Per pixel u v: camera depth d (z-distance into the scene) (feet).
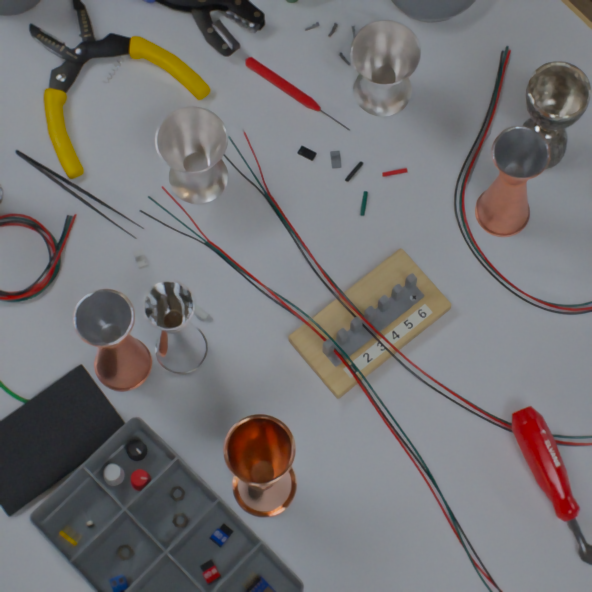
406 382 3.855
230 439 3.412
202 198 4.006
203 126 3.892
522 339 3.898
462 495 3.759
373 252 3.973
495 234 3.987
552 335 3.903
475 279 3.952
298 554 3.704
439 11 4.213
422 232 3.994
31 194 4.016
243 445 3.510
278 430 3.447
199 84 4.092
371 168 4.055
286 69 4.152
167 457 3.774
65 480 3.654
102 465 3.765
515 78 4.152
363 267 3.959
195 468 3.772
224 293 3.929
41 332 3.887
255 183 4.036
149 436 3.788
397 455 3.790
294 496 3.744
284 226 3.989
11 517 3.726
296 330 3.857
